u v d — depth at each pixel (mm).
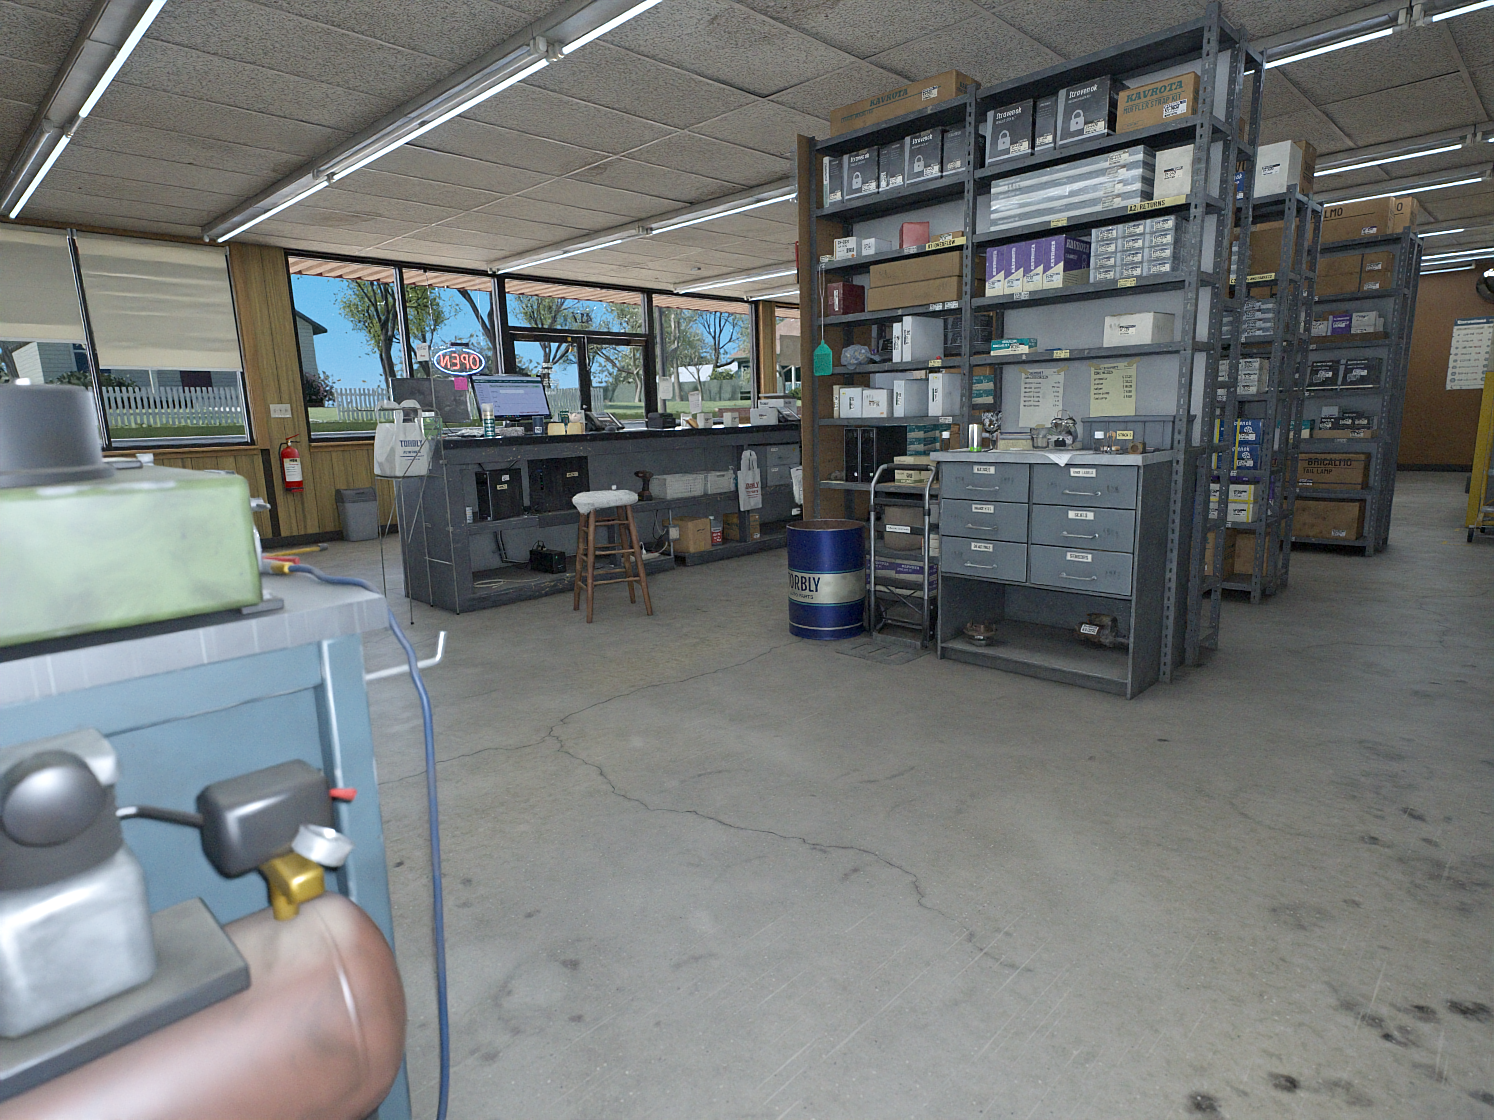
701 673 3625
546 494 5372
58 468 918
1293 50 3712
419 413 4593
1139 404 3549
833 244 4382
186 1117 731
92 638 912
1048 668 3407
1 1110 677
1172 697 3183
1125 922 1831
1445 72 4244
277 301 7473
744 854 2145
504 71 3536
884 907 1904
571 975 1708
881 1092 1399
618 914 1907
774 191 5730
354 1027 827
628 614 4725
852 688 3377
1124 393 3583
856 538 4049
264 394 7473
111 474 990
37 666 845
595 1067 1469
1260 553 4507
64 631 868
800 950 1763
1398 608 4392
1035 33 3558
